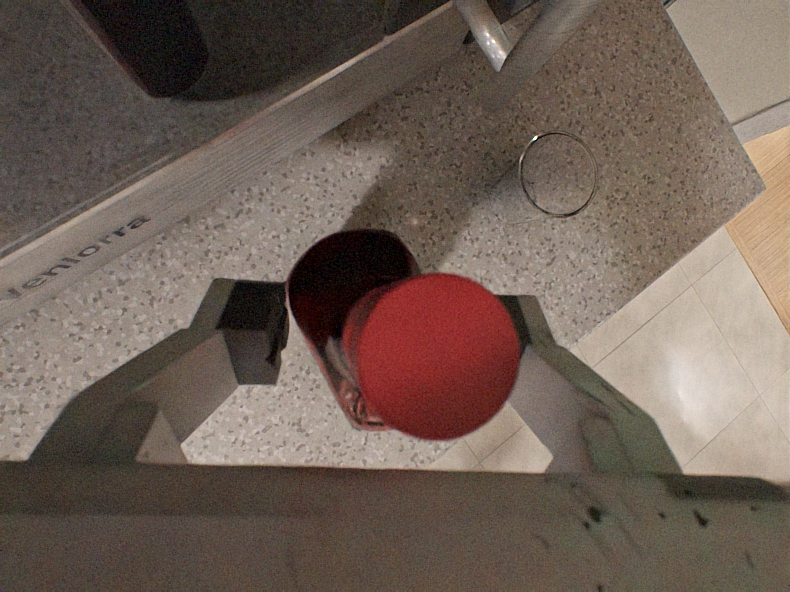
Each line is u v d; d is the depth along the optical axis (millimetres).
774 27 959
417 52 185
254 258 213
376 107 227
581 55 253
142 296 202
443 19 172
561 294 248
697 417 1353
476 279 237
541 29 128
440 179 234
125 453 57
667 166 264
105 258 176
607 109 256
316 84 154
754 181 278
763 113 1064
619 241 256
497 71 157
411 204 230
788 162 1447
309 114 173
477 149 239
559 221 248
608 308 254
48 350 194
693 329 1356
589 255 252
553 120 249
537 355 79
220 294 84
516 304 90
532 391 84
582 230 251
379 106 228
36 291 164
